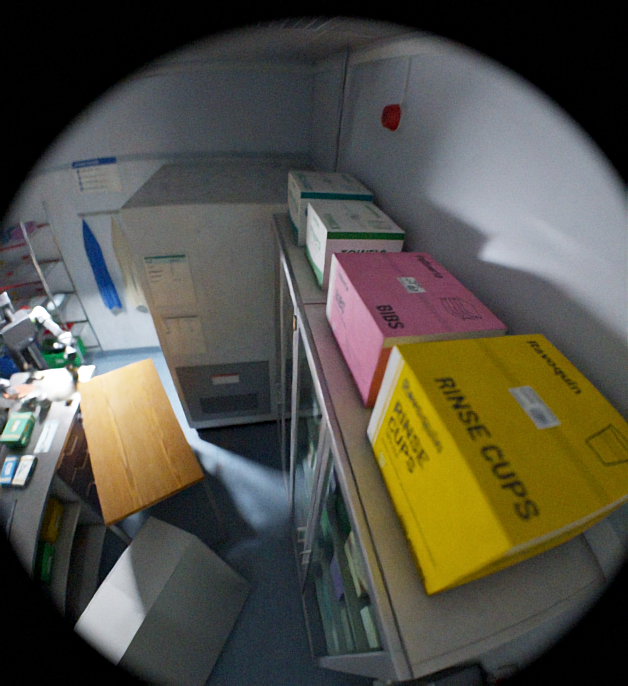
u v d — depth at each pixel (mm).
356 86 1366
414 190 1006
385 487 558
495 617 411
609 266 440
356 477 568
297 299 997
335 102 1704
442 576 387
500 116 600
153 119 2061
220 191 1744
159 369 3386
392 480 526
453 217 827
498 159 636
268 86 2086
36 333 2165
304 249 1282
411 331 570
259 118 2233
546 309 576
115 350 3413
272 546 2213
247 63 1919
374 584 443
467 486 328
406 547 484
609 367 460
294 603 1955
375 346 591
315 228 1040
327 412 674
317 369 769
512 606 422
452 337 592
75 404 1863
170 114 2069
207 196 1655
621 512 430
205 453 2708
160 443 1640
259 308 2047
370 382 635
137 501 1400
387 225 996
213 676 1592
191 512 2327
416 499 446
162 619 1263
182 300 1887
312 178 1328
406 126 994
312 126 2323
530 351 493
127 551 1454
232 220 1631
